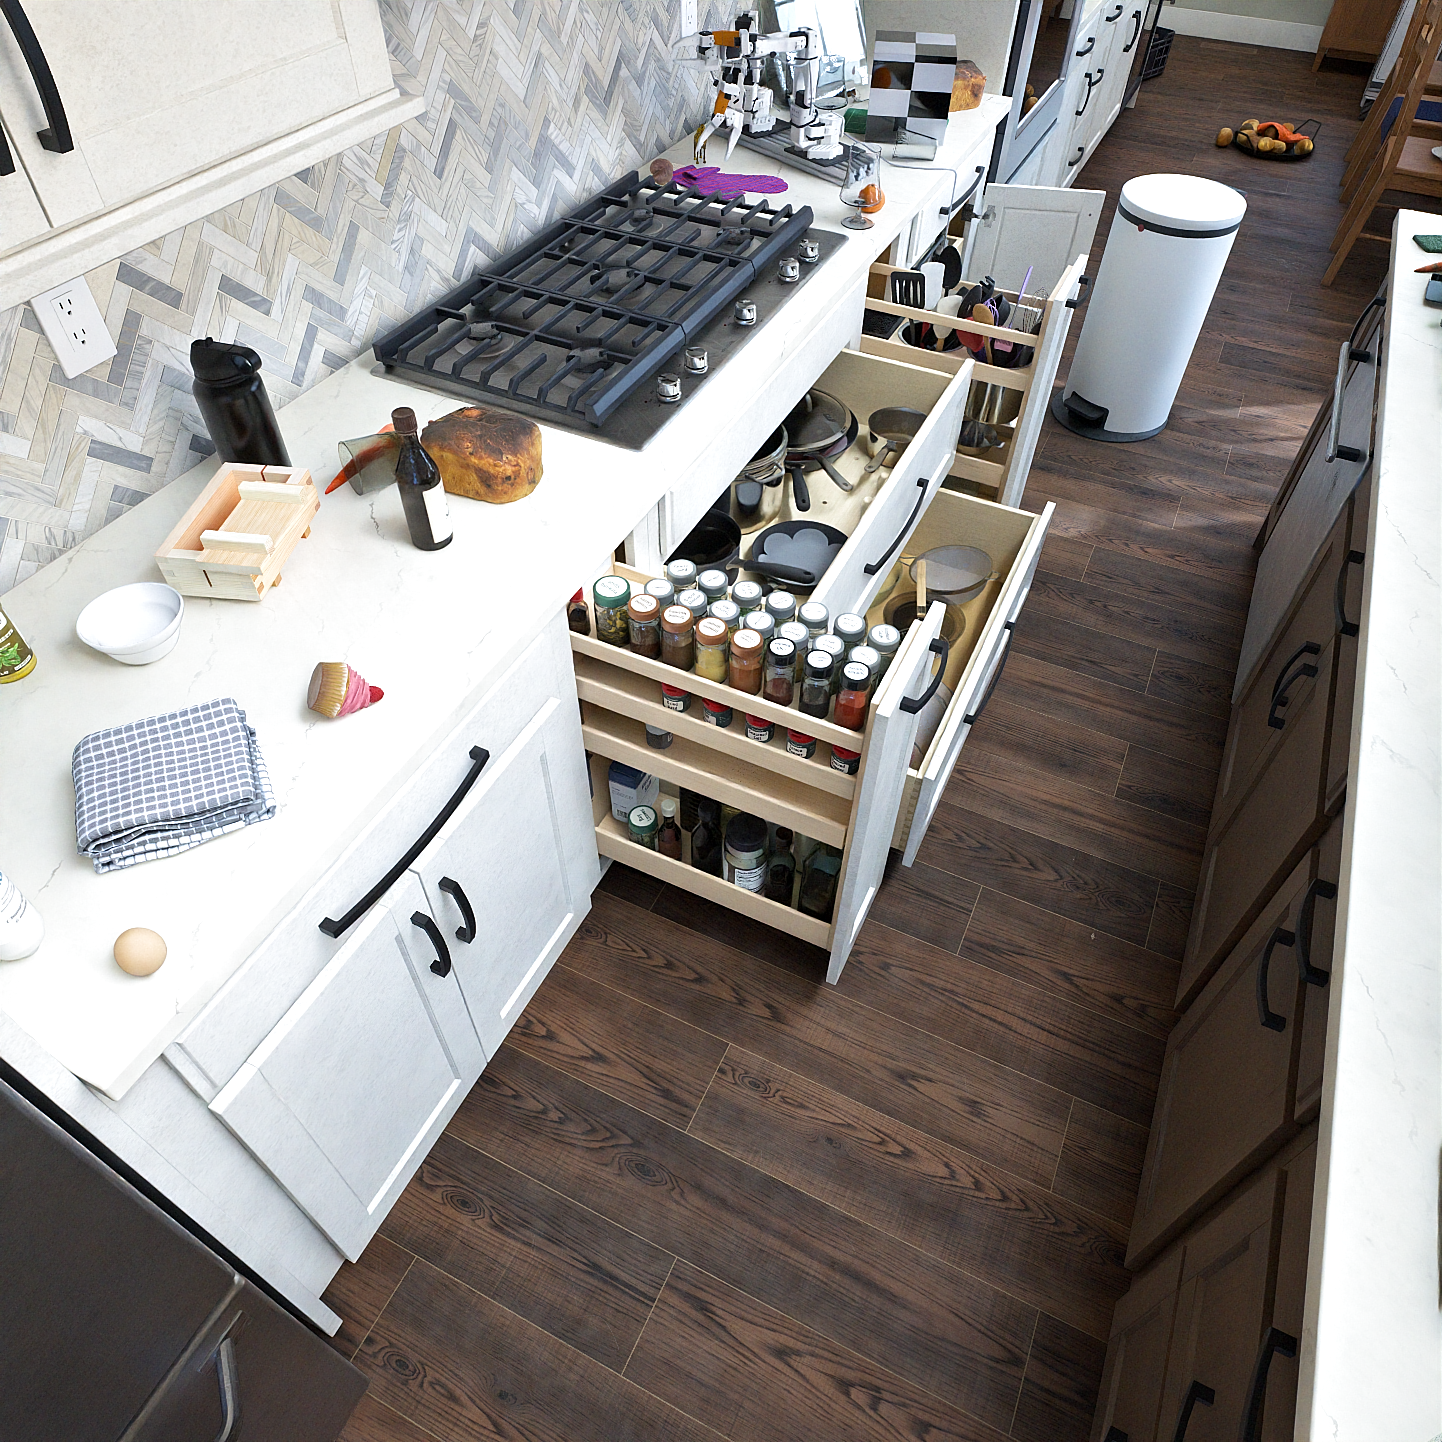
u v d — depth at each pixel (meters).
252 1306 1.067
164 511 1.460
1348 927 1.028
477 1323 1.577
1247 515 3.045
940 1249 1.660
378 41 1.189
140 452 1.444
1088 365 3.242
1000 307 2.322
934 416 2.065
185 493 1.490
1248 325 3.872
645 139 2.368
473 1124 1.783
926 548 2.578
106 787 1.033
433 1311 1.587
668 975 1.985
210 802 1.032
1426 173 3.739
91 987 0.959
